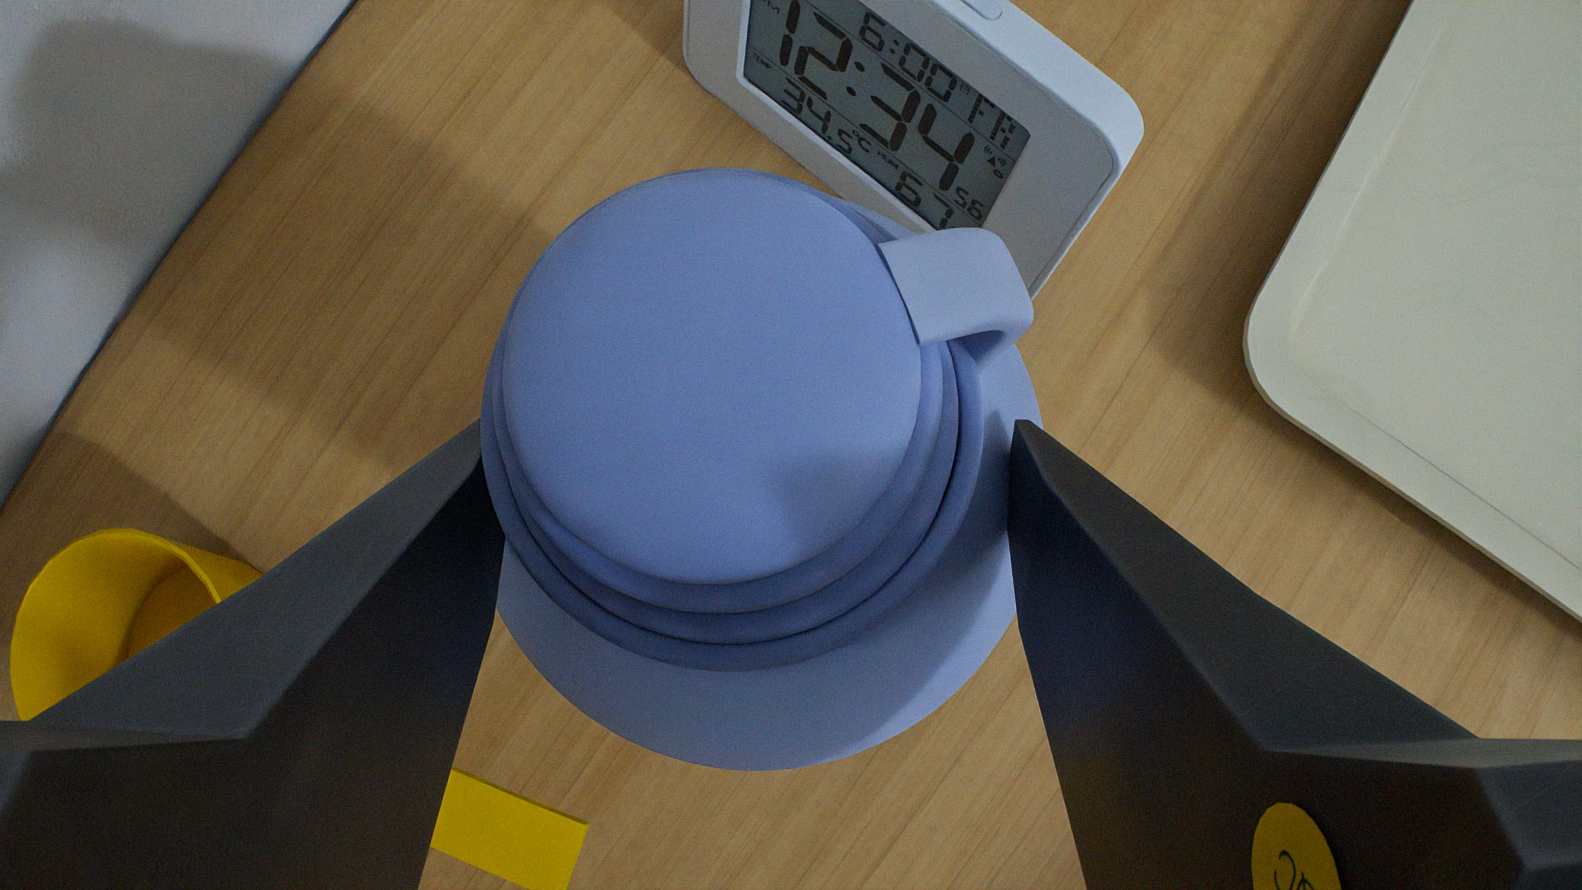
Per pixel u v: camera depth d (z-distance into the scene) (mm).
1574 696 295
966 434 104
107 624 295
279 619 86
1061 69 226
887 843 297
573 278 85
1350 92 319
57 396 321
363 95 328
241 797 72
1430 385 304
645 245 85
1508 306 306
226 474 314
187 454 316
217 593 260
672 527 83
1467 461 300
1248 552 303
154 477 315
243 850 73
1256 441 307
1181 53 322
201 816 67
